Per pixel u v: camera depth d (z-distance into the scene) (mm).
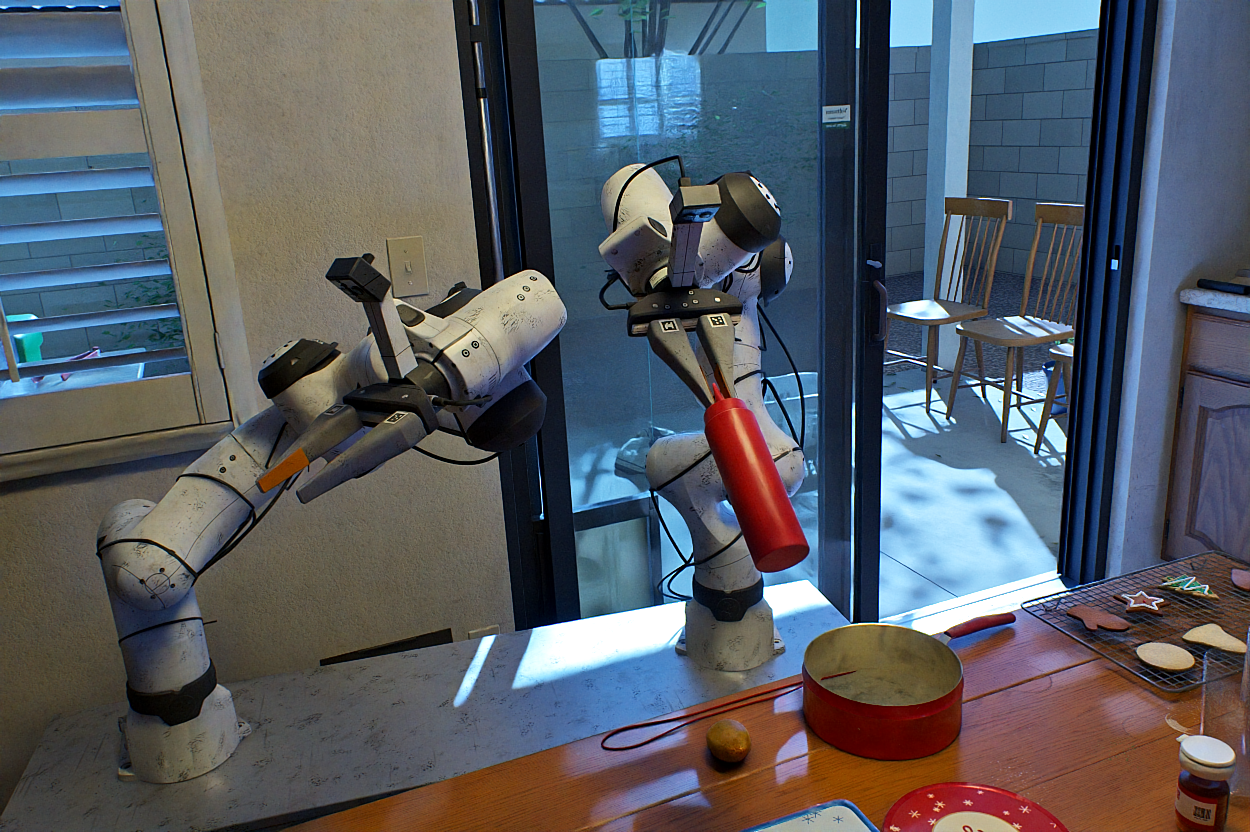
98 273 1682
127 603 1326
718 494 1589
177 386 1780
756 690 1271
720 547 1607
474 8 1919
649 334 1066
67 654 1855
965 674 1279
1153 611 1361
